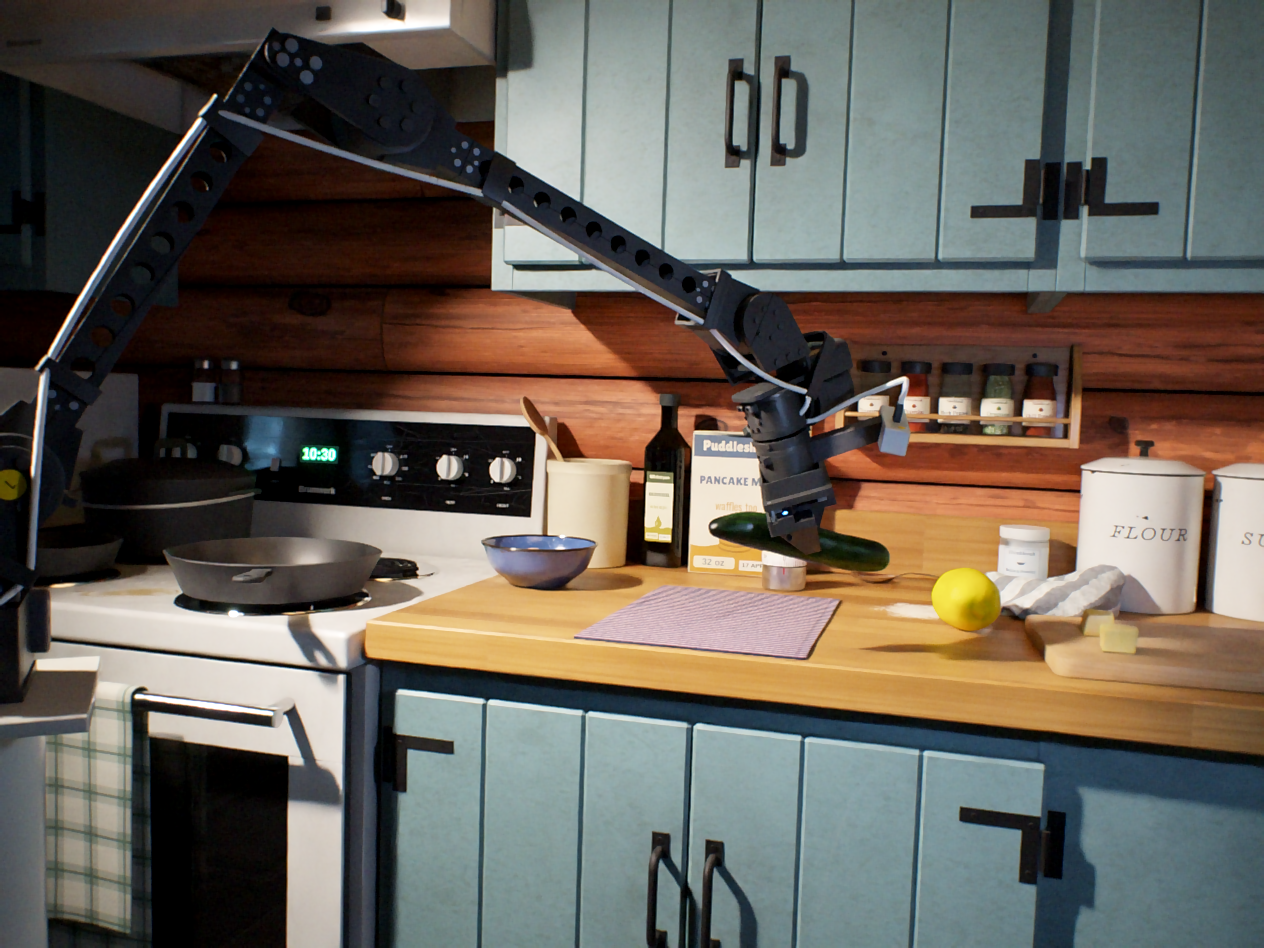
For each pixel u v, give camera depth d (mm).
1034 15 1289
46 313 2132
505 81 1505
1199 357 1567
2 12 1594
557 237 940
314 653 1235
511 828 1231
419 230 1900
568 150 1463
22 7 1587
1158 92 1257
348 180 1936
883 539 1681
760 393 1061
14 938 766
